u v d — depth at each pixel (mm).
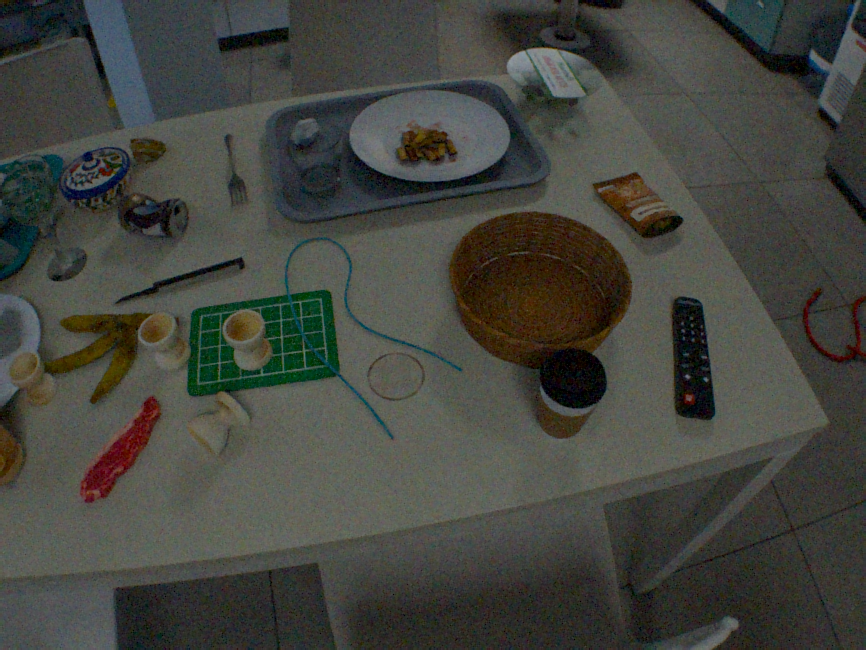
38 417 678
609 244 768
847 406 1547
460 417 691
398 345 750
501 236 814
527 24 2833
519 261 830
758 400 703
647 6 3064
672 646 559
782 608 1224
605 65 2603
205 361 729
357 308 784
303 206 893
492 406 700
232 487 636
